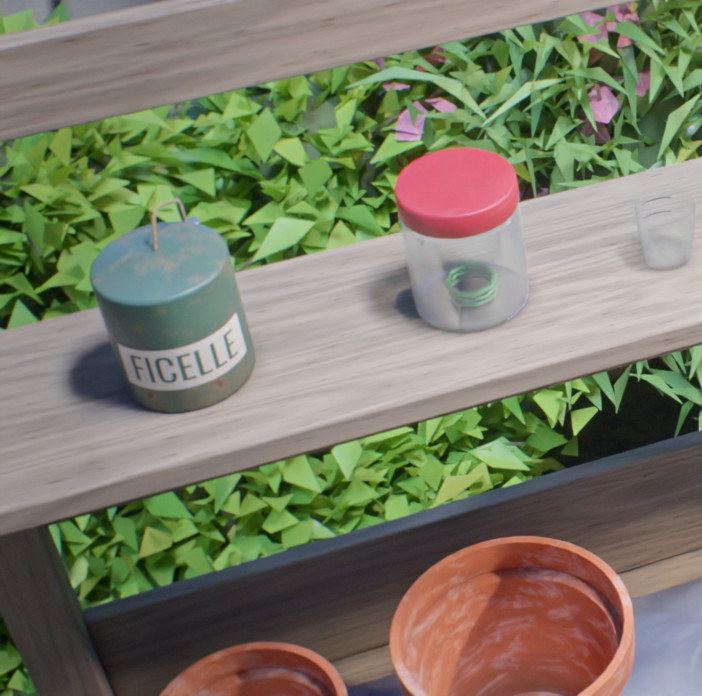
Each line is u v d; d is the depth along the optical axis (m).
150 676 1.294
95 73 0.989
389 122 1.852
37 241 1.631
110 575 1.938
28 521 0.972
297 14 1.012
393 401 1.018
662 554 1.418
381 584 1.323
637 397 2.829
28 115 0.990
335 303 1.092
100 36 0.977
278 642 1.217
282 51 1.023
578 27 1.675
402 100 1.883
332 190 1.857
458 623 1.257
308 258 1.130
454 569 1.242
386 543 1.298
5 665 1.982
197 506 1.972
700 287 1.088
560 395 2.022
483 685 1.295
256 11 1.001
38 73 0.977
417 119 1.804
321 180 1.782
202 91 1.020
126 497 0.987
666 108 1.911
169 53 0.998
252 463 1.005
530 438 2.157
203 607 1.271
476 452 2.124
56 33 0.969
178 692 1.195
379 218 1.866
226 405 1.022
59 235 1.674
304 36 1.022
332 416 1.010
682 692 1.317
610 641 1.231
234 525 1.993
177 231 1.009
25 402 1.032
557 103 1.885
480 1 1.050
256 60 1.020
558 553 1.247
